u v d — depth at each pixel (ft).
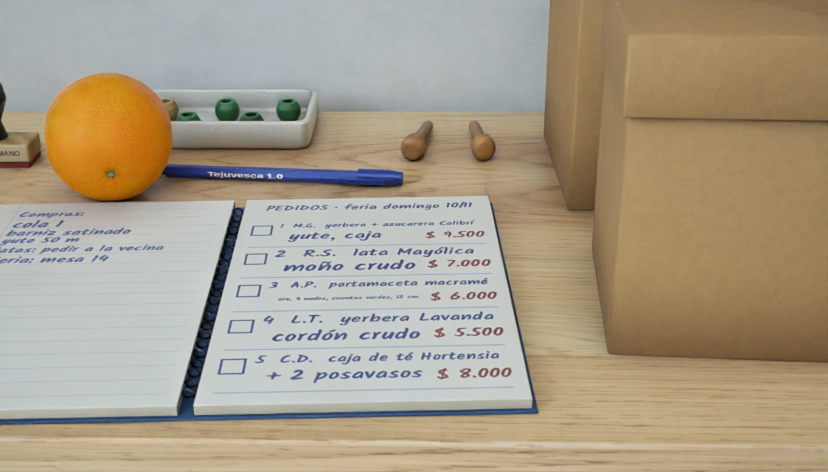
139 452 1.506
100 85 2.086
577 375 1.627
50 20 2.646
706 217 1.563
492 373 1.593
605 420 1.526
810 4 1.577
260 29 2.639
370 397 1.542
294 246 1.966
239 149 2.448
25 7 2.634
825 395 1.574
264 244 1.974
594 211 1.954
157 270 1.889
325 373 1.598
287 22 2.629
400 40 2.639
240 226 2.043
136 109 2.083
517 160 2.374
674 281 1.611
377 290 1.818
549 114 2.392
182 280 1.856
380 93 2.699
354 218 2.068
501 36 2.627
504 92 2.688
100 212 2.104
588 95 2.036
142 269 1.893
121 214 2.095
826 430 1.500
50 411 1.530
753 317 1.626
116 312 1.762
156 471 1.520
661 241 1.585
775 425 1.511
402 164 2.360
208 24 2.638
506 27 2.617
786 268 1.587
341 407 1.537
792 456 1.474
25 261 1.925
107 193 2.126
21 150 2.342
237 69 2.684
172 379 1.588
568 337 1.722
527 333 1.734
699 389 1.591
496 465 1.496
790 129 1.496
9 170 2.353
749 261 1.587
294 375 1.594
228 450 1.500
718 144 1.514
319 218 2.069
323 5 2.608
